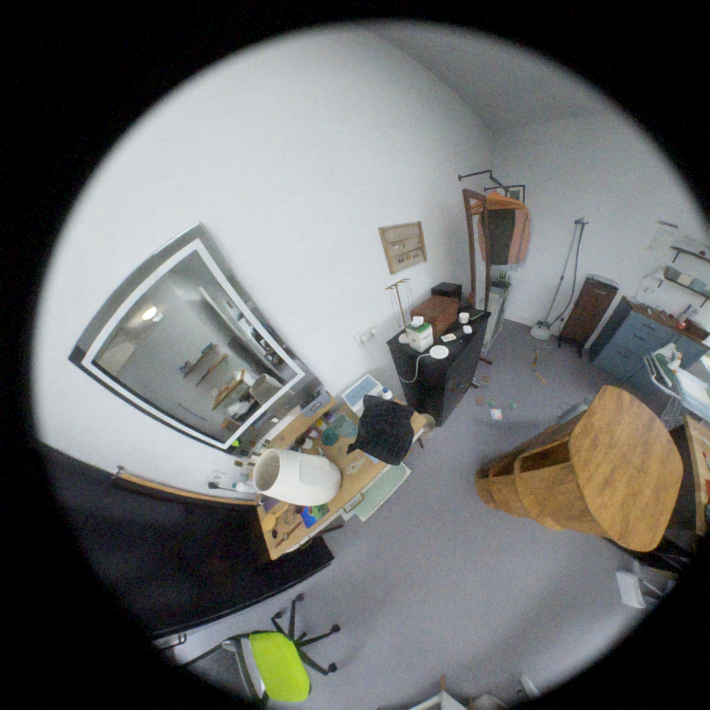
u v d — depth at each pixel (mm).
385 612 398
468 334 733
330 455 670
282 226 311
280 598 439
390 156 327
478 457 1038
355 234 479
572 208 497
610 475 118
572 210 511
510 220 690
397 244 611
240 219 221
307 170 238
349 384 851
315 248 419
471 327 765
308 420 646
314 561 597
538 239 994
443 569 564
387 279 695
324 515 474
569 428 259
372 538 822
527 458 450
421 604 412
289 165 199
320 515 476
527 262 1284
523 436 997
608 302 683
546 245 970
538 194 642
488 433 1134
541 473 308
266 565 365
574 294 1034
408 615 364
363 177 347
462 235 910
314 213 345
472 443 1129
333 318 610
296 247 377
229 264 268
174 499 241
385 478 764
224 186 135
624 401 173
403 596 475
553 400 1060
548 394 1119
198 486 367
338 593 520
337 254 482
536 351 1461
